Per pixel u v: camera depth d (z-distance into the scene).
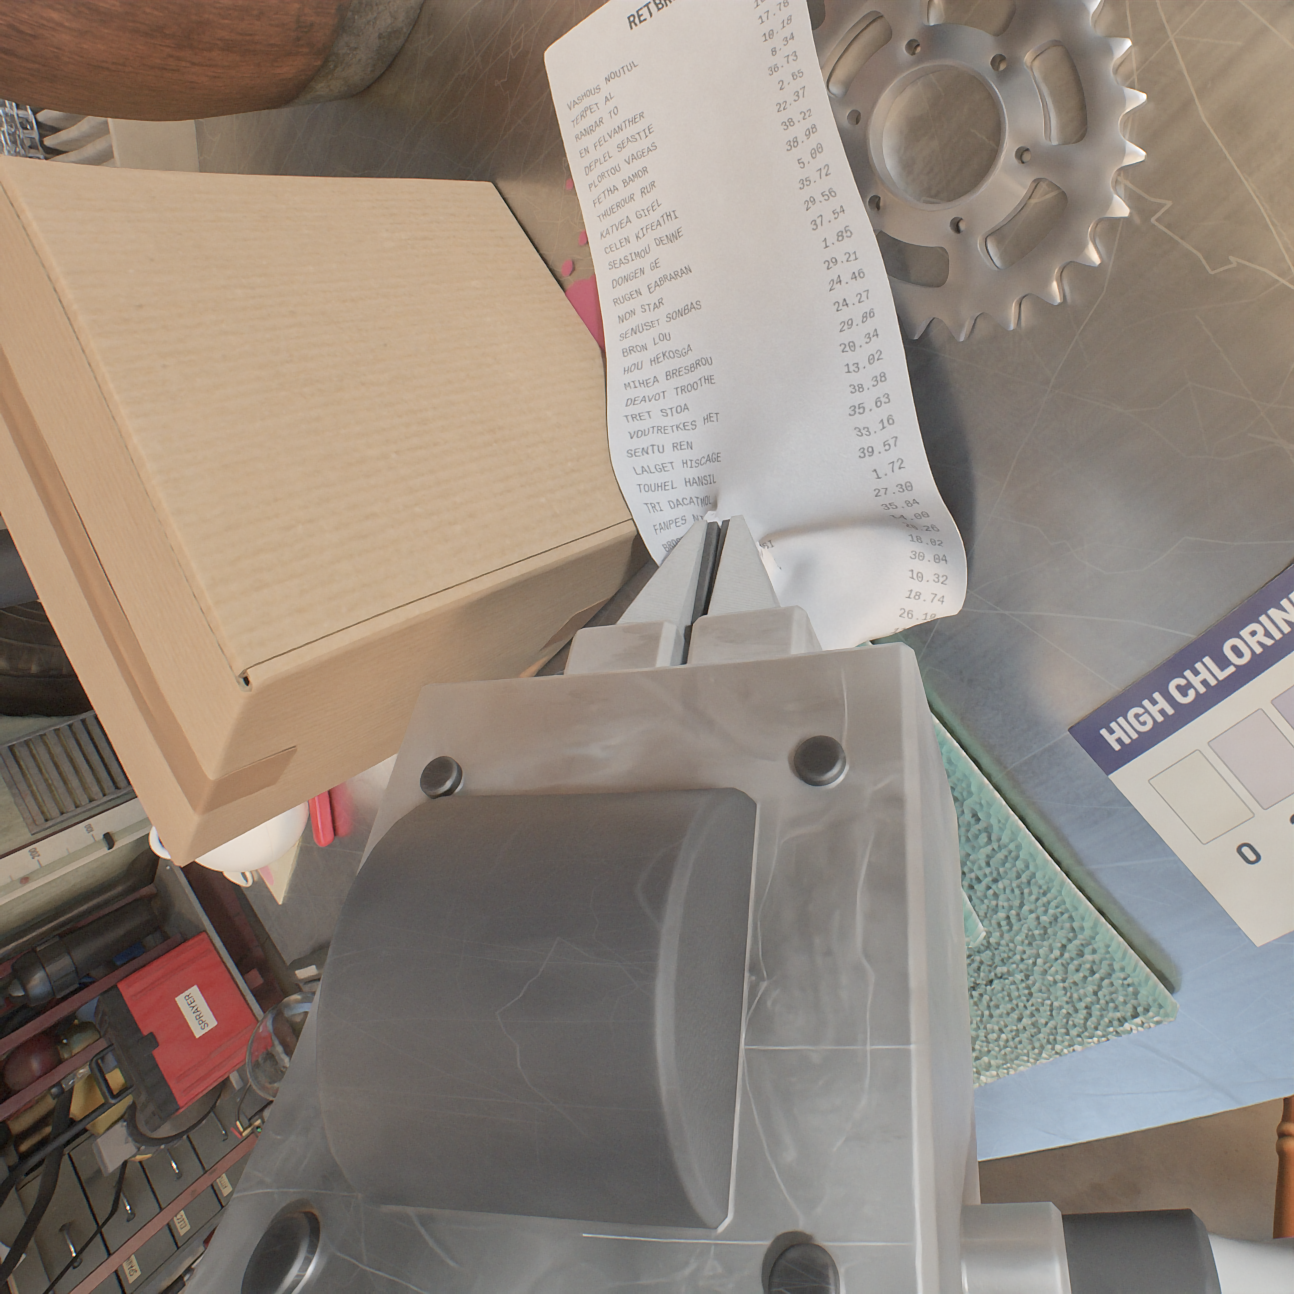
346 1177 0.064
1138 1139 1.113
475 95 0.195
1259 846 0.139
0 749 1.532
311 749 0.138
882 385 0.147
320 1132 0.073
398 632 0.120
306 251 0.143
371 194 0.164
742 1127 0.068
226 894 1.898
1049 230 0.136
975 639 0.160
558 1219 0.064
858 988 0.076
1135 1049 0.162
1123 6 0.121
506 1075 0.061
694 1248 0.061
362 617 0.113
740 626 0.127
